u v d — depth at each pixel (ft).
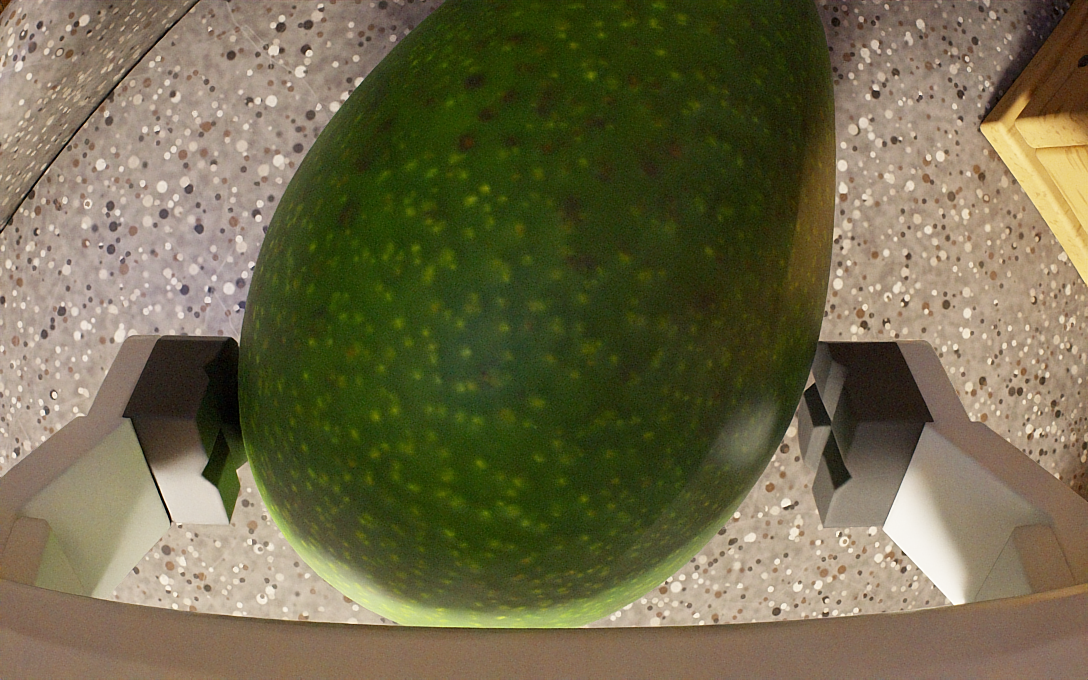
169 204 0.443
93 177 0.434
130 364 0.317
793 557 0.521
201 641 0.194
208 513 0.328
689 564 0.511
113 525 0.297
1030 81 0.479
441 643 0.201
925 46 0.491
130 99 0.432
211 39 0.434
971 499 0.296
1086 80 0.409
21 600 0.194
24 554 0.233
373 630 0.204
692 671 0.196
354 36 0.446
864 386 0.324
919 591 0.538
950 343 0.518
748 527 0.514
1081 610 0.205
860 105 0.490
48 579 0.237
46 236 0.434
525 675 0.194
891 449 0.317
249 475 0.469
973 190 0.507
